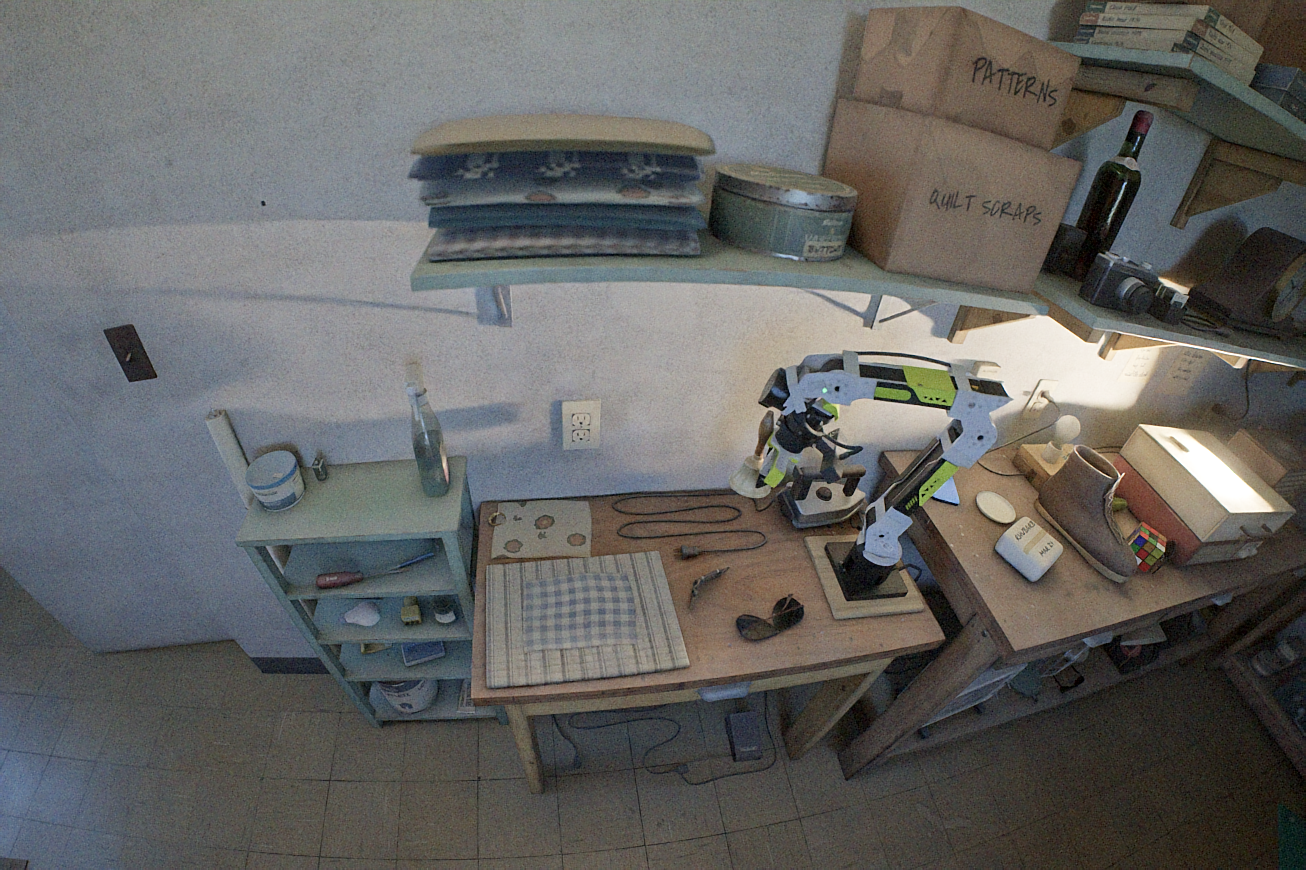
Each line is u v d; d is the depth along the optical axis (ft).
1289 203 2.305
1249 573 2.871
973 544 3.097
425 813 4.297
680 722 5.070
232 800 4.136
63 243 2.004
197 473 3.243
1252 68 1.200
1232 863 3.304
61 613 4.453
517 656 2.813
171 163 1.906
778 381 2.586
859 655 2.879
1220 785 3.935
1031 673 4.479
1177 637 4.181
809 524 3.547
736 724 4.880
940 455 2.509
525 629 2.925
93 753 4.192
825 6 1.782
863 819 4.273
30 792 3.731
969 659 3.019
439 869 3.939
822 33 1.872
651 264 1.773
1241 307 2.167
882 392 2.363
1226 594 3.004
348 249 2.408
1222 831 3.564
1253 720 4.445
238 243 2.264
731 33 1.877
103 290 2.242
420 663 4.260
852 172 2.058
